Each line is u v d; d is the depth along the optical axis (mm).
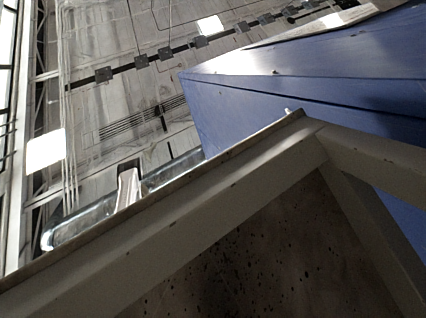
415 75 211
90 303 156
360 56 343
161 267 171
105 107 4476
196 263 205
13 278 185
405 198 166
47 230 2570
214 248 213
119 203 385
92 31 5486
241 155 256
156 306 187
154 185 2869
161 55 3221
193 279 199
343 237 232
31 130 3489
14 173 2943
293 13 4157
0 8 3707
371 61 300
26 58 3891
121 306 157
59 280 171
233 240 218
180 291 194
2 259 2462
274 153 236
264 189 211
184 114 4602
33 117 3600
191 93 1353
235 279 203
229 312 191
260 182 214
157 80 4967
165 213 204
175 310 187
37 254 3050
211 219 193
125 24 5757
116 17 5841
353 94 270
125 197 396
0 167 2860
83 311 154
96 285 161
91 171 3207
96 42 5321
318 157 235
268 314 193
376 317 201
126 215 218
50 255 196
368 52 349
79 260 184
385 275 210
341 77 281
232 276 204
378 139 200
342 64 335
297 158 231
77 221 2585
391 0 824
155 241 180
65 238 2476
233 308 192
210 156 1282
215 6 6584
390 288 208
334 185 246
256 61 723
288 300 200
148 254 175
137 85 4836
